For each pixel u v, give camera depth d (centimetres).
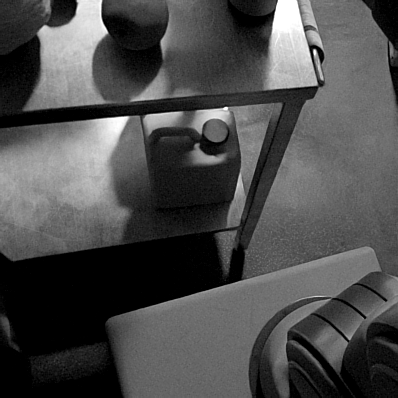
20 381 135.1
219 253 160.7
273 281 69.3
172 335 64.8
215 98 75.8
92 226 131.2
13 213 127.9
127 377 62.4
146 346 63.8
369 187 177.7
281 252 165.0
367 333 34.7
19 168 131.0
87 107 70.9
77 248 129.0
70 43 72.6
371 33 194.6
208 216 138.3
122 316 64.4
